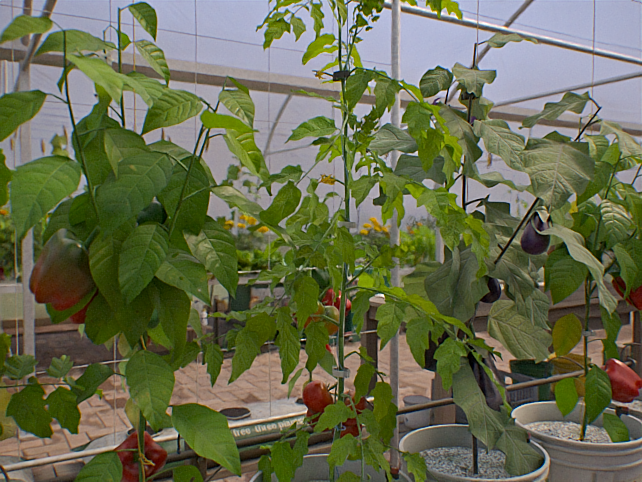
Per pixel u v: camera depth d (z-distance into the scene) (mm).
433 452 1310
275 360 5076
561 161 847
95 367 905
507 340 1170
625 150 831
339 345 1016
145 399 788
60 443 3195
